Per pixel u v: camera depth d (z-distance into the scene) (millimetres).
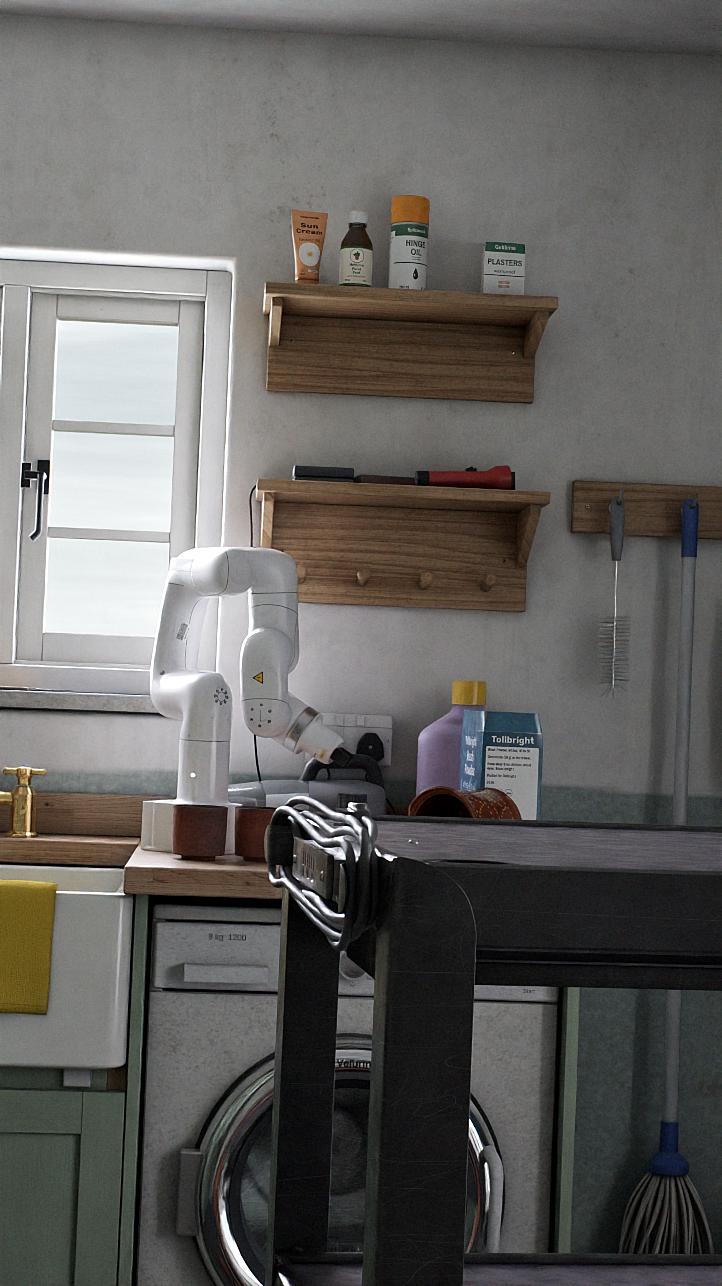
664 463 3738
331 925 1506
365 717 3658
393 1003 1323
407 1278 1320
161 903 3140
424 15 3600
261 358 3701
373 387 3692
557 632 3720
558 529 3724
